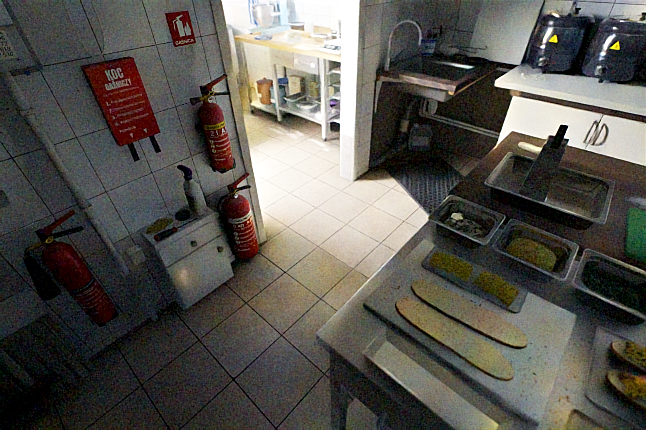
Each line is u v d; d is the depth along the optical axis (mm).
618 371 634
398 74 2320
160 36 1270
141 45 1234
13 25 927
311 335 1694
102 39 1138
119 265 1487
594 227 949
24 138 1090
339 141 3439
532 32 2320
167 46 1303
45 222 1236
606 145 1898
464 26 2627
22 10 965
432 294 767
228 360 1598
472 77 2246
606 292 785
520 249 871
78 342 1540
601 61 1939
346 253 2153
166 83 1359
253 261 2114
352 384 747
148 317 1792
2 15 895
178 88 1404
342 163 2794
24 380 1358
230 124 1677
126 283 1604
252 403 1441
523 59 2466
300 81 3859
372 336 736
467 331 691
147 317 1787
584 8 2106
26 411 1405
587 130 1927
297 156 3201
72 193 1228
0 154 1061
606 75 1955
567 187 1096
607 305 742
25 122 1075
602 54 1922
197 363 1589
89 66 1112
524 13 2301
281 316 1787
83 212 1275
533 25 2293
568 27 1967
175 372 1556
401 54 2601
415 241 975
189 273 1661
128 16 1166
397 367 674
